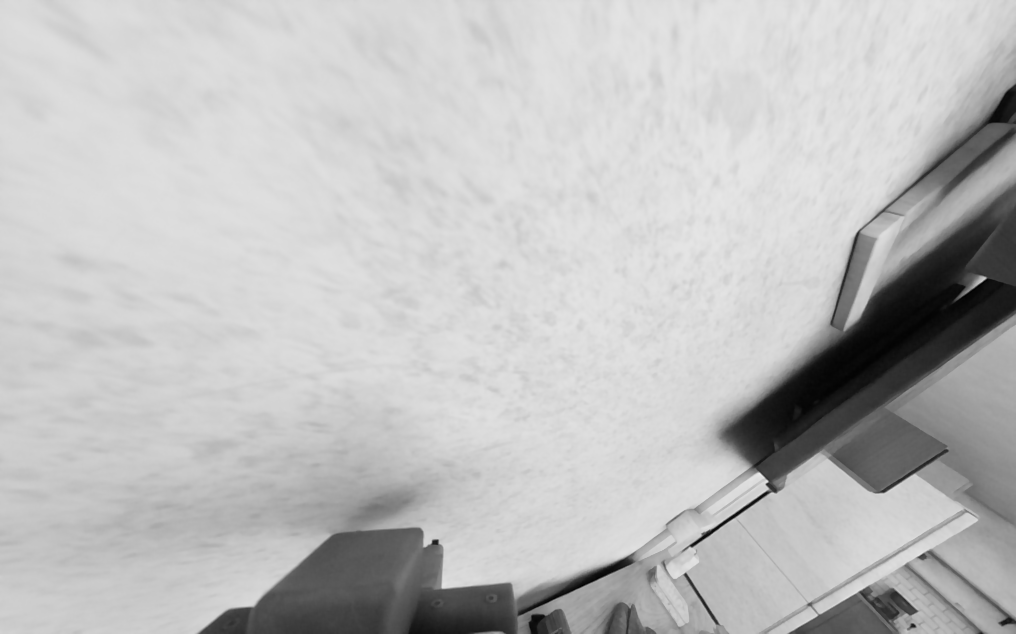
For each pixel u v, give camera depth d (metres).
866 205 0.178
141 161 0.053
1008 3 0.123
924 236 0.257
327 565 0.075
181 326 0.070
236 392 0.086
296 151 0.060
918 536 1.864
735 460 0.613
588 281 0.118
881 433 0.888
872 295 0.300
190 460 0.092
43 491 0.080
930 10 0.108
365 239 0.076
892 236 0.193
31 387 0.066
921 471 2.303
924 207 0.186
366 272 0.081
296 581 0.069
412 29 0.057
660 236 0.120
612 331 0.146
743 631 2.115
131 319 0.066
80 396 0.070
